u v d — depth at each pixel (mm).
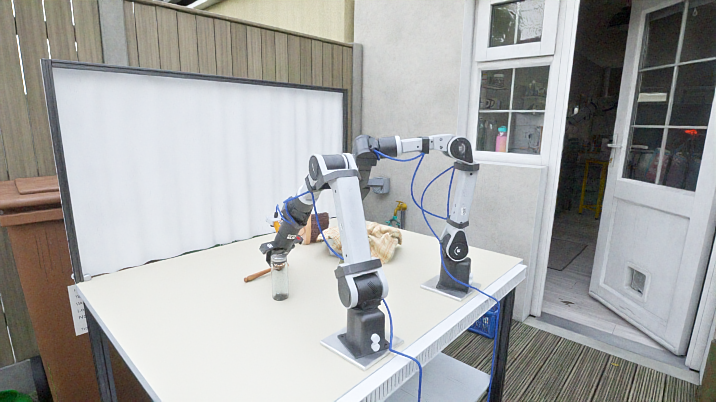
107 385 1163
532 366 1898
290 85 1541
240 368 722
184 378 690
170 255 1301
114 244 1163
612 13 4258
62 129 1023
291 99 1590
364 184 1074
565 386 1749
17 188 1232
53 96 973
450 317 933
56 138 995
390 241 1296
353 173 798
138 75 1149
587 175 5419
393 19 2652
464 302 1006
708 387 1484
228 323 884
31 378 1663
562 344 2093
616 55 6758
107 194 1128
